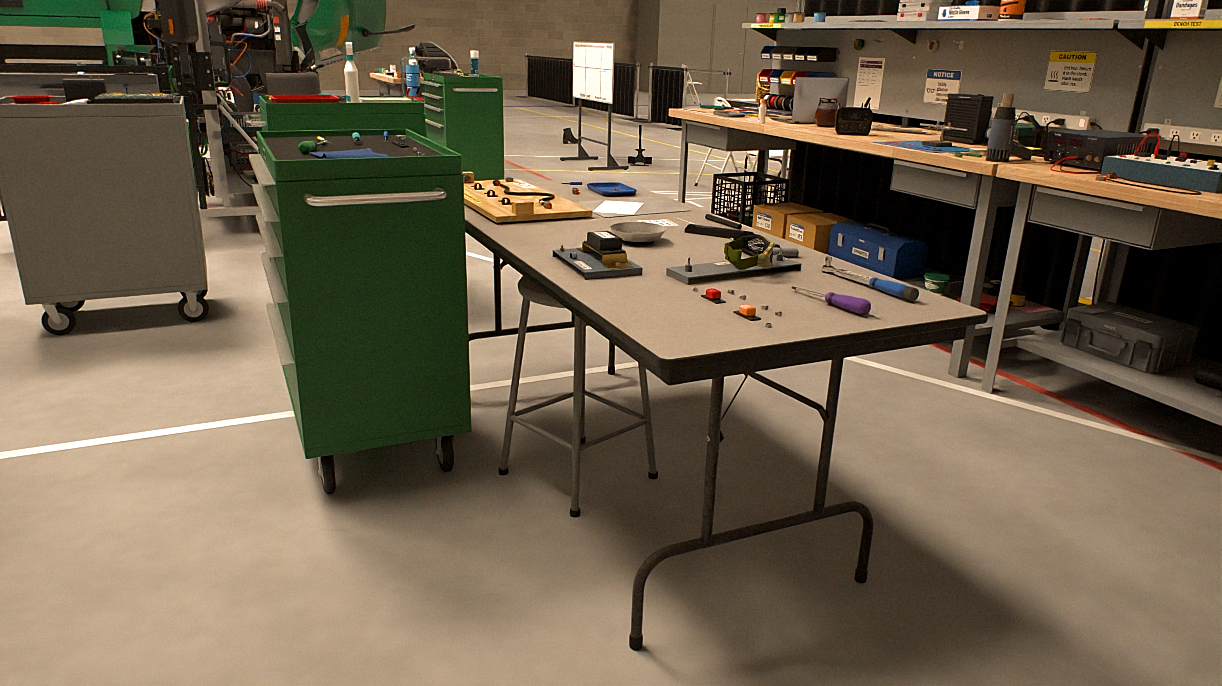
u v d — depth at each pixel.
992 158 3.071
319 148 2.380
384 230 2.160
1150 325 2.976
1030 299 3.992
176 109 3.448
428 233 2.211
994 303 3.553
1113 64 3.305
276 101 3.627
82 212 3.425
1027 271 3.960
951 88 4.034
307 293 2.130
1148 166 2.673
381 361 2.269
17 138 3.256
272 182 2.080
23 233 3.363
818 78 4.296
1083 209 2.801
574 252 1.969
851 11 4.866
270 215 2.144
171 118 3.451
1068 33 3.460
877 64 4.457
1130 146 2.929
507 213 2.422
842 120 3.850
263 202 2.304
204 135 5.403
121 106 3.365
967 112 3.615
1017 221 3.039
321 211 2.081
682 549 1.786
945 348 3.717
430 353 2.320
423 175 2.158
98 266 3.511
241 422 2.828
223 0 5.006
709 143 4.857
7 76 4.549
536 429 2.394
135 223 3.518
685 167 5.212
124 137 3.403
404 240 2.190
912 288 1.757
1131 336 2.958
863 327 1.600
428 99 6.823
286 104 3.614
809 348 1.529
